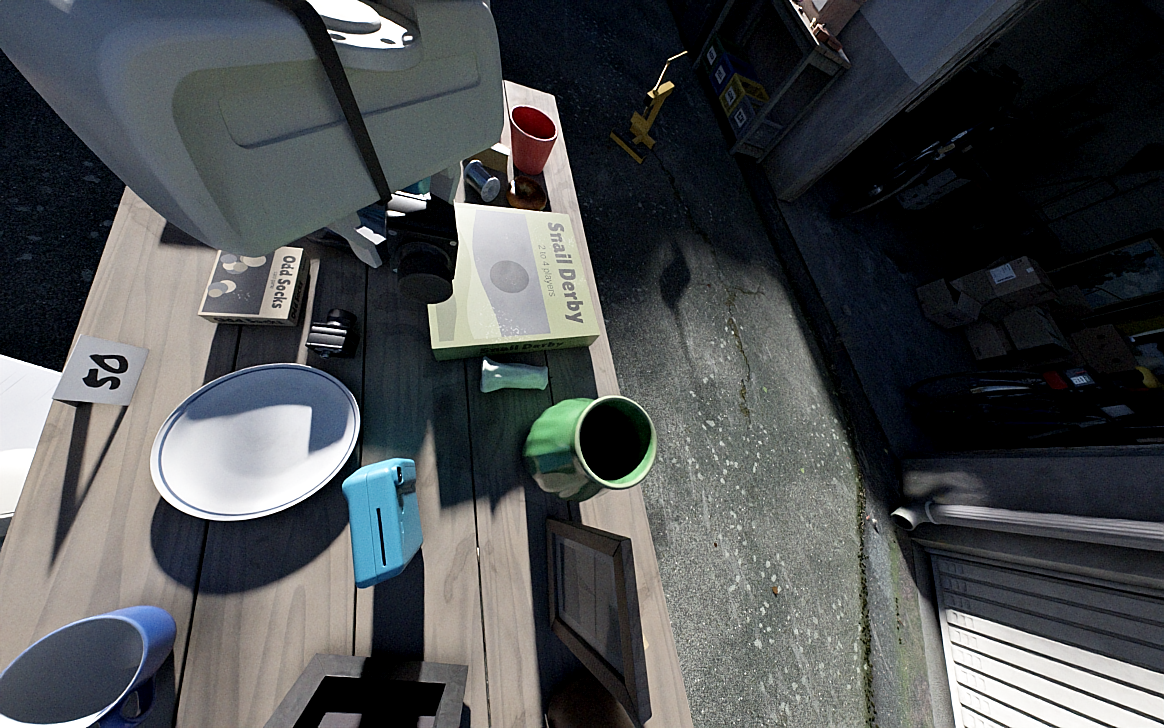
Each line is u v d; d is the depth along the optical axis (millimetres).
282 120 112
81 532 302
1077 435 3222
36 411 410
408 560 310
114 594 297
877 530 1762
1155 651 1169
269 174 115
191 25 79
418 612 373
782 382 1897
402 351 468
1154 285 3204
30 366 422
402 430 433
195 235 113
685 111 2665
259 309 395
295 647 328
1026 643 1410
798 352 2066
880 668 1452
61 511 302
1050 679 1326
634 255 1795
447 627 378
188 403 348
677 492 1369
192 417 349
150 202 108
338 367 430
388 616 362
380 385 442
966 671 1514
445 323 446
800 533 1545
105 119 81
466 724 355
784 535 1504
